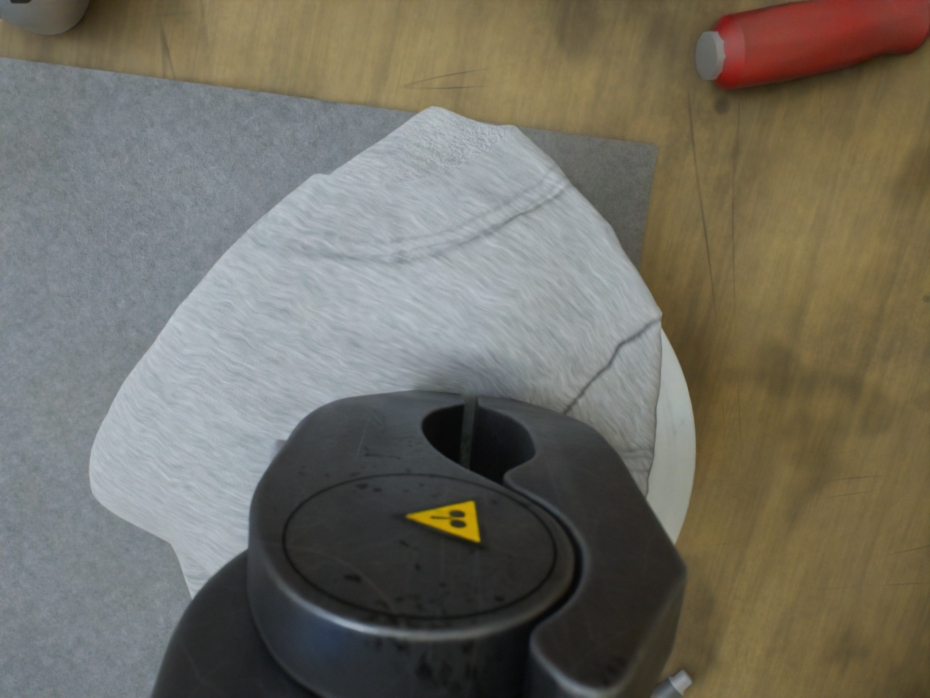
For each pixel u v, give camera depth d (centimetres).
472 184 18.9
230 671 7.8
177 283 29.6
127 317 29.8
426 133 19.5
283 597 7.6
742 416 31.8
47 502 30.9
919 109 30.0
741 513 32.6
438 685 7.2
